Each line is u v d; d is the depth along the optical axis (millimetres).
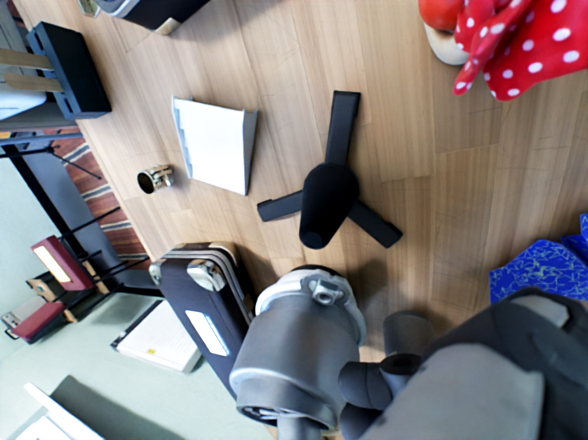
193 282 214
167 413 858
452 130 135
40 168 1679
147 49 175
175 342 1128
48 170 1648
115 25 173
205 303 226
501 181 138
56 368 1260
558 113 112
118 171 259
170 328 1245
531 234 146
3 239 1556
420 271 190
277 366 122
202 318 243
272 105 166
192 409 853
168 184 216
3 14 217
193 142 191
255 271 258
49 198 1854
